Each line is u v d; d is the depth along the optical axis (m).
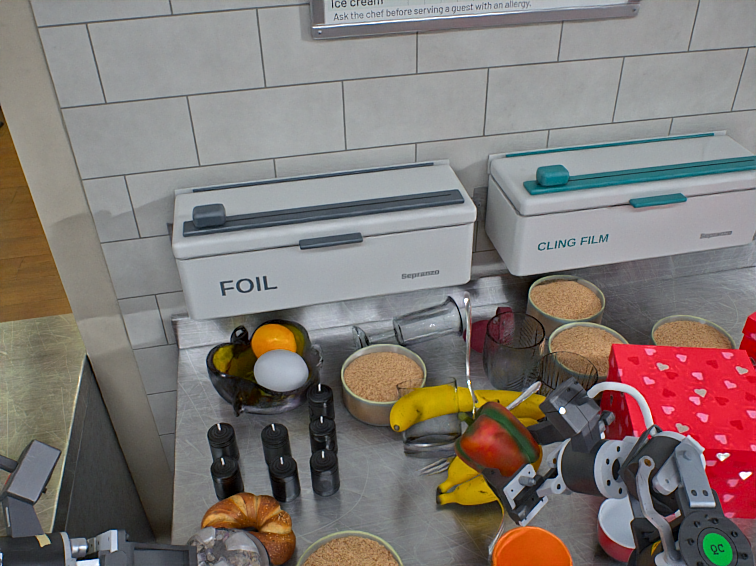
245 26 0.848
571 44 0.946
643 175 0.951
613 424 0.884
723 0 0.951
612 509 0.808
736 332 1.103
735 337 1.093
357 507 0.856
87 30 0.814
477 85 0.954
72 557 0.484
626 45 0.962
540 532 0.719
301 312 1.102
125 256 0.999
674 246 1.019
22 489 0.485
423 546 0.810
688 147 1.037
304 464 0.911
